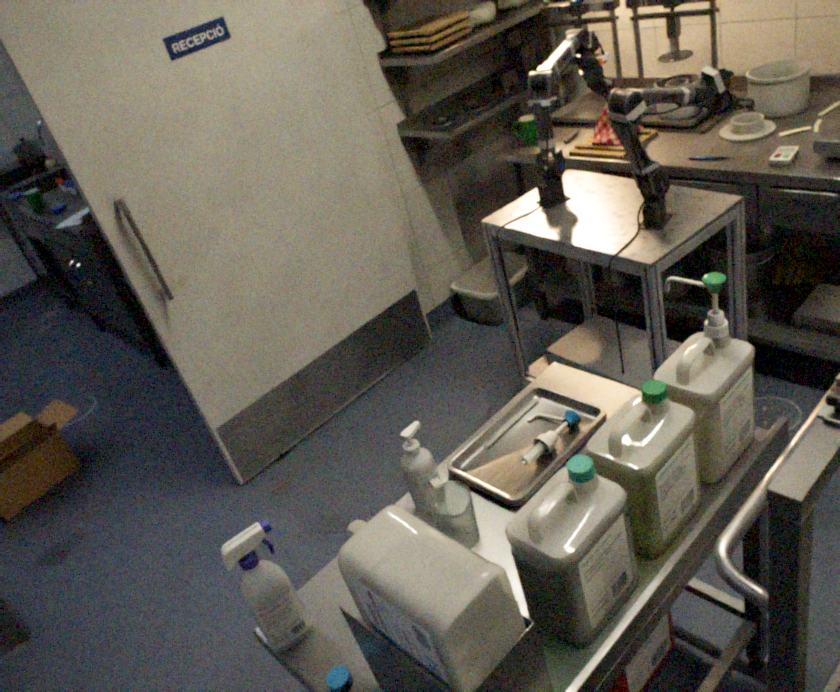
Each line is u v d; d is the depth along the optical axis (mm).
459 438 2975
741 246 2370
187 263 2653
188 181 2582
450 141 3459
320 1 2761
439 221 3537
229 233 2738
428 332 3593
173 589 2676
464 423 3046
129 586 2745
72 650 2554
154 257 2565
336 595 1450
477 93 3389
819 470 882
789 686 1064
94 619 2650
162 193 2529
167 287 2561
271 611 1314
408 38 2958
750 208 2451
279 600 1316
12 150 4980
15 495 3284
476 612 944
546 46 3526
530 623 1046
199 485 3146
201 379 2807
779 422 1467
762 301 2868
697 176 2490
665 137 2761
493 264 2710
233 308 2826
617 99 2051
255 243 2823
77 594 2779
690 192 2398
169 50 2427
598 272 3363
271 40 2665
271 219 2845
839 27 2616
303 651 1360
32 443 3253
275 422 3093
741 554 2207
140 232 2452
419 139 3293
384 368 3449
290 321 3022
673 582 1272
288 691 2207
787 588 951
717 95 2198
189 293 2687
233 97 2620
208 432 3464
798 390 2719
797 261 2934
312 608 1438
